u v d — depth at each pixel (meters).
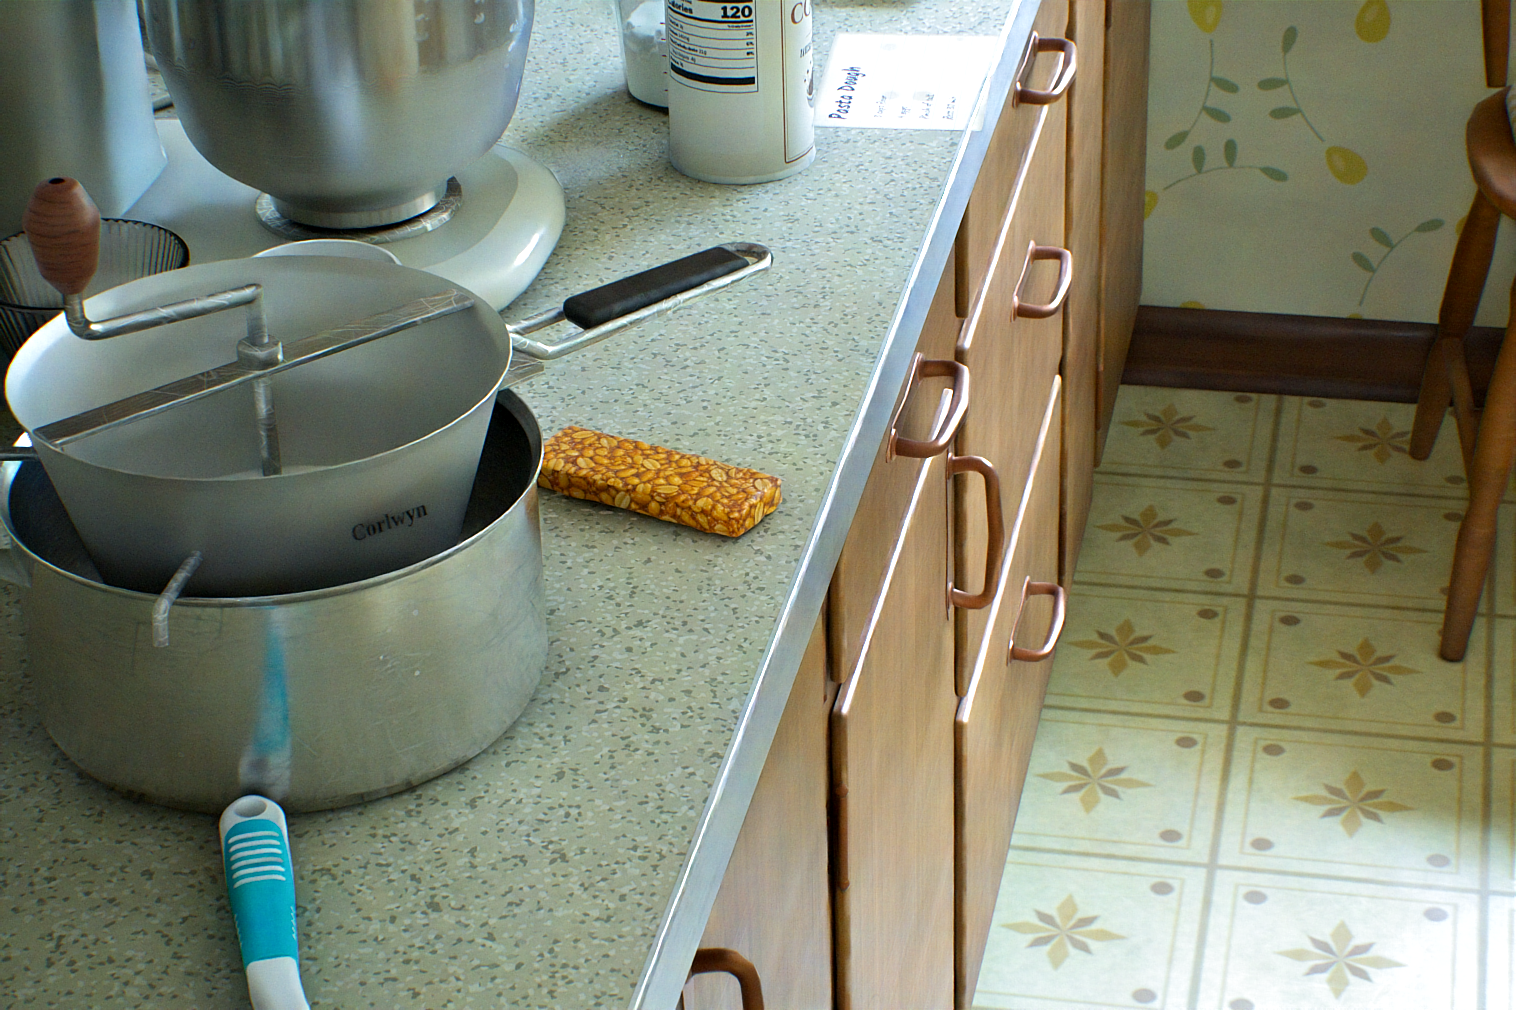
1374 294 3.546
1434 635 3.157
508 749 1.363
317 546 1.289
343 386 1.439
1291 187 3.505
